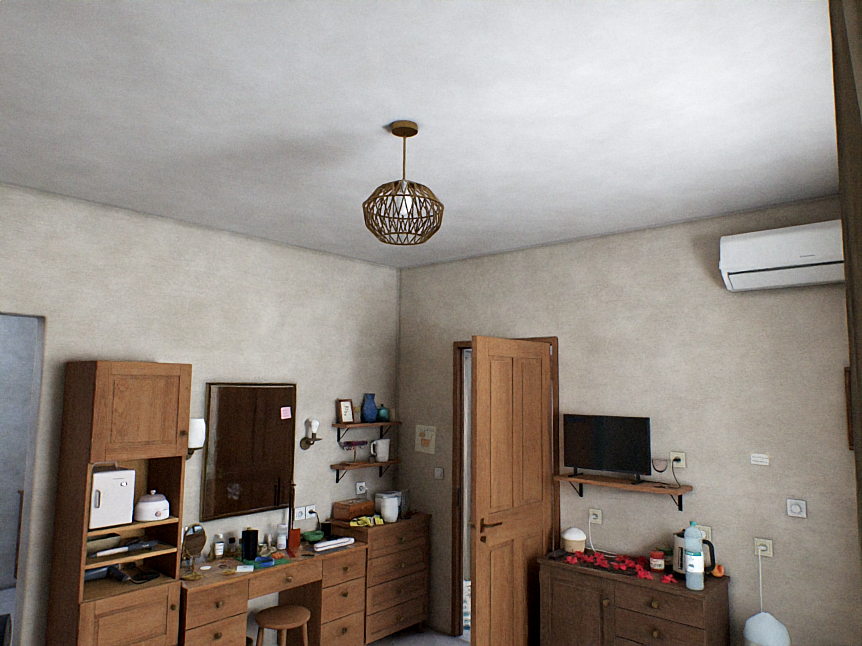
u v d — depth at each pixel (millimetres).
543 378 3992
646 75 1920
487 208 3373
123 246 3442
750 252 3124
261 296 4099
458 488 4538
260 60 1856
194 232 3768
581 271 3985
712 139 2406
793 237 2999
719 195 3101
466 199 3215
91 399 2912
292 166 2757
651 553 3319
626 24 1651
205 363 3770
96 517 2893
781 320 3187
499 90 2027
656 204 3265
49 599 3053
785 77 1922
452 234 3961
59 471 3114
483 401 3487
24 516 3087
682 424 3476
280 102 2131
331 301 4550
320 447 4392
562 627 3426
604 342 3836
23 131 2403
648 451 3464
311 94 2070
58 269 3188
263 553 3734
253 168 2788
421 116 2230
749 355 3275
